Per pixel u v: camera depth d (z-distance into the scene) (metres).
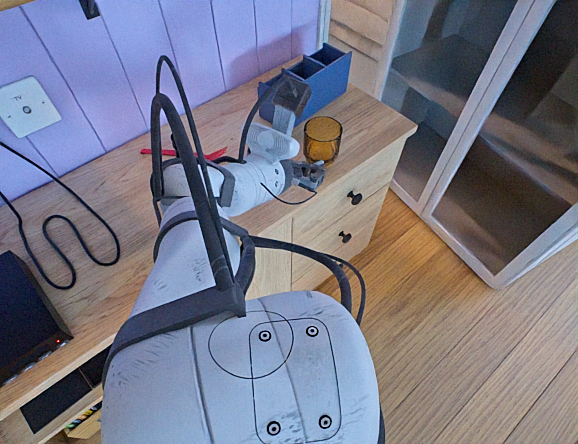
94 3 0.601
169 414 0.116
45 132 0.689
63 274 0.643
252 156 0.514
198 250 0.255
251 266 0.192
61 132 0.708
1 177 0.692
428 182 1.297
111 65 0.687
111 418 0.118
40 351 0.546
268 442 0.118
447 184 1.230
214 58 0.822
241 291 0.156
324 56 0.866
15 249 0.669
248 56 0.880
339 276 0.247
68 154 0.747
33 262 0.655
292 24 0.902
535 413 1.084
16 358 0.524
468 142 1.071
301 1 0.874
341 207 0.894
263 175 0.499
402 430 1.063
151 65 0.737
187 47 0.762
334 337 0.133
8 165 0.686
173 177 0.382
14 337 0.539
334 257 0.283
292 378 0.124
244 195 0.466
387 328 1.220
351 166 0.770
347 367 0.129
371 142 0.806
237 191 0.458
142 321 0.148
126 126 0.791
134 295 0.621
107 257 0.660
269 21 0.852
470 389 1.119
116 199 0.728
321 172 0.605
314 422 0.121
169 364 0.125
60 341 0.563
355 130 0.826
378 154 0.799
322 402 0.123
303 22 0.921
